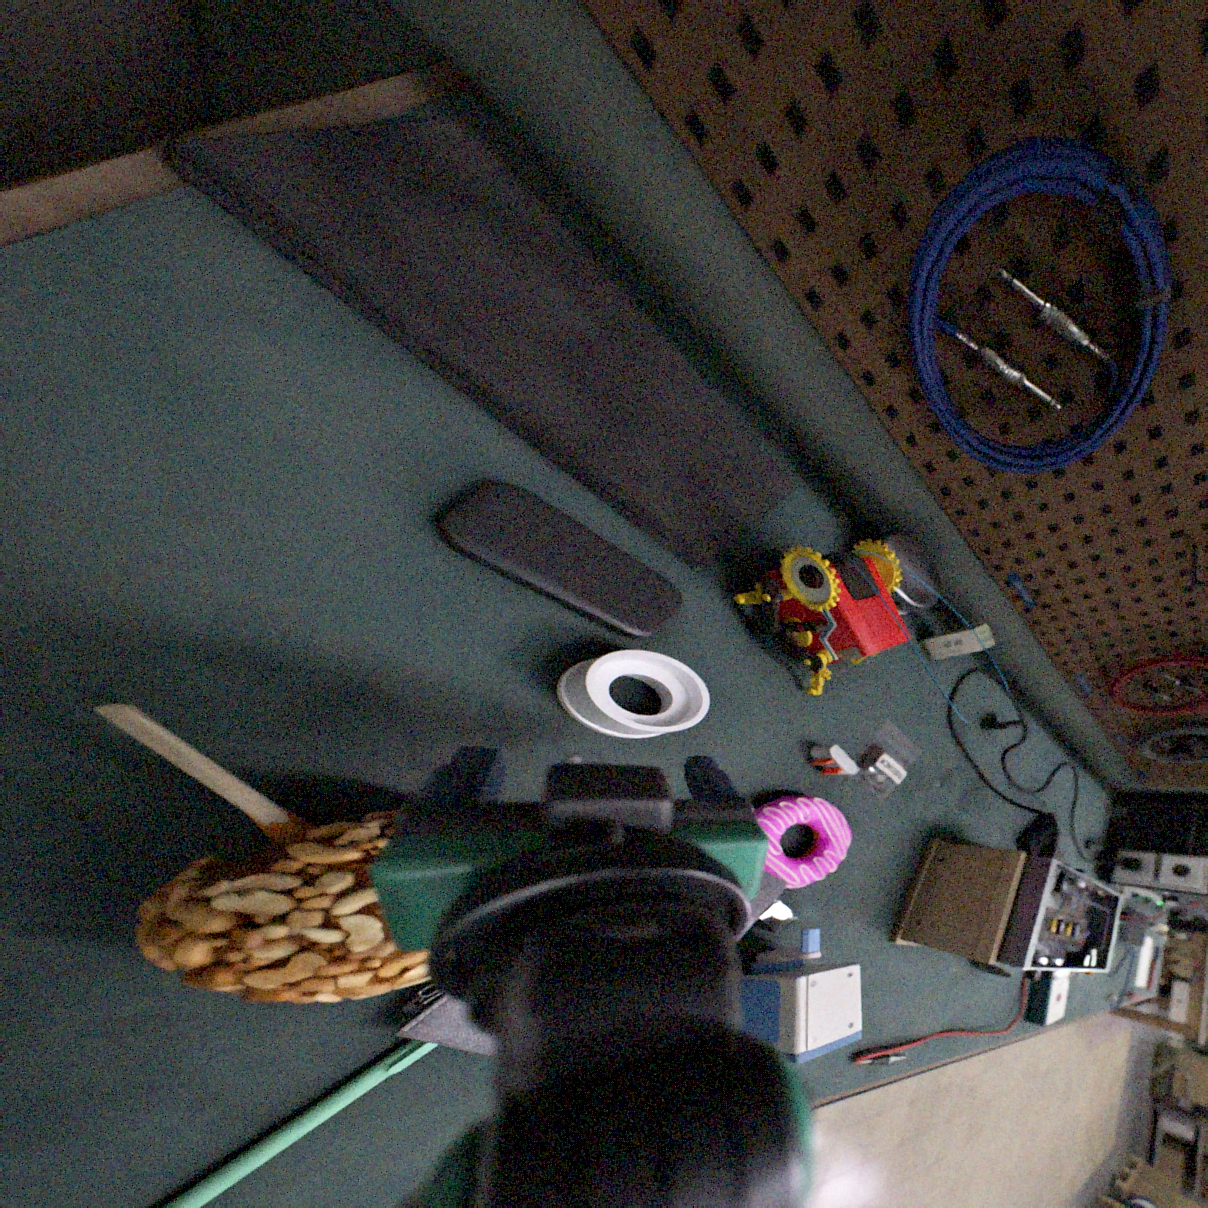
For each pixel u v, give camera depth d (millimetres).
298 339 190
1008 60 190
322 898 148
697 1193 55
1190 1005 3442
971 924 463
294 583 191
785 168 231
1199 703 618
